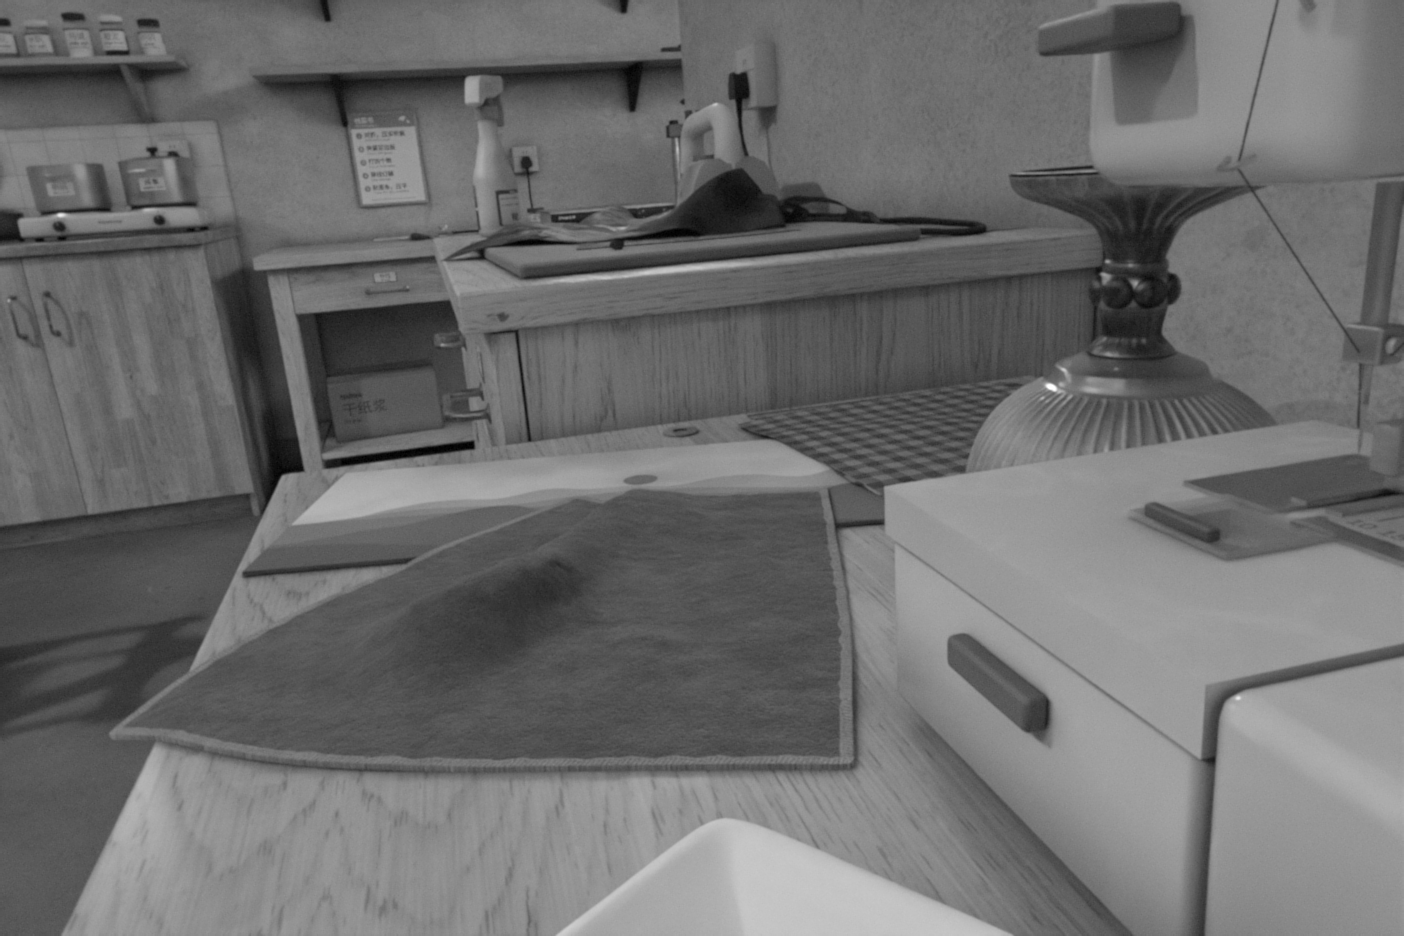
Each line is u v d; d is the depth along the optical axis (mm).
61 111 3267
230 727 358
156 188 3049
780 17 1460
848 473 581
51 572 2802
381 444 3242
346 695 373
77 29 3113
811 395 809
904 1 1106
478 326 717
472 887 271
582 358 752
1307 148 218
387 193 3564
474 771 323
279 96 3414
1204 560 250
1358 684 190
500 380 740
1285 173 226
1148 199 399
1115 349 447
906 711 340
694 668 375
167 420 3016
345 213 3556
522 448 719
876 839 278
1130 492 302
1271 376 691
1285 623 215
